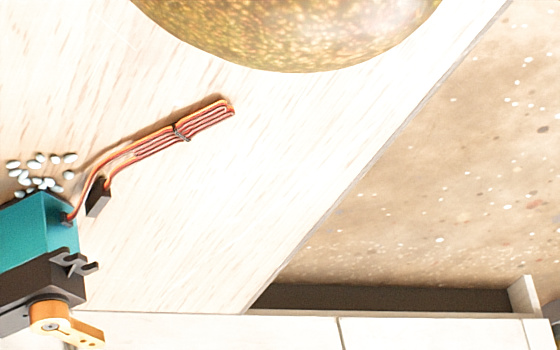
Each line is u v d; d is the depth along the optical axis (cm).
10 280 44.1
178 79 41.2
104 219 48.2
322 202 50.1
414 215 216.9
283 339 214.3
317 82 42.8
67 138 43.0
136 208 47.9
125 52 39.5
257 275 54.7
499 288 251.0
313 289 232.3
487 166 206.7
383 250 226.4
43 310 43.3
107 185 45.0
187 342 206.4
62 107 41.4
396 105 45.0
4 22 37.1
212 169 46.5
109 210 47.7
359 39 27.6
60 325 43.7
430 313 232.6
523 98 190.5
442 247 229.8
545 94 190.6
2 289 44.1
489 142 200.1
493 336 233.5
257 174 47.3
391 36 27.9
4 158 43.3
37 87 40.2
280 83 42.5
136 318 204.9
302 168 47.6
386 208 212.9
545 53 180.9
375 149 47.3
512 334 235.7
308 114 44.4
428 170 204.3
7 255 44.6
